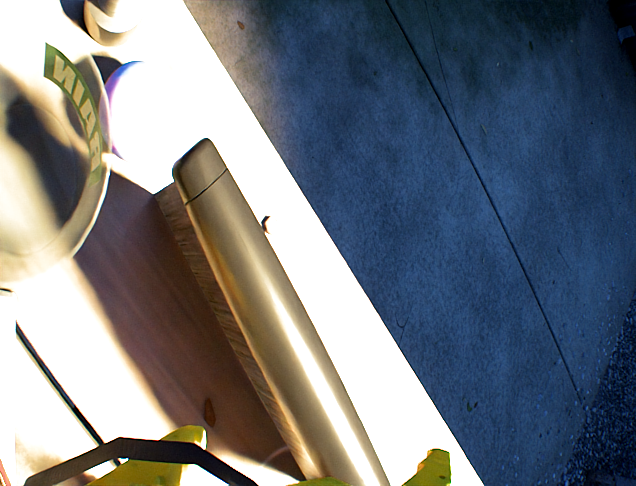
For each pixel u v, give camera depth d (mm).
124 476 119
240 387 280
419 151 1424
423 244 1420
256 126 289
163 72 266
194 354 269
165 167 265
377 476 205
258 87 1216
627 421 1941
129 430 252
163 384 261
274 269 188
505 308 1563
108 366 248
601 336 1819
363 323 316
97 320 247
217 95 279
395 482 324
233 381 278
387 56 1385
